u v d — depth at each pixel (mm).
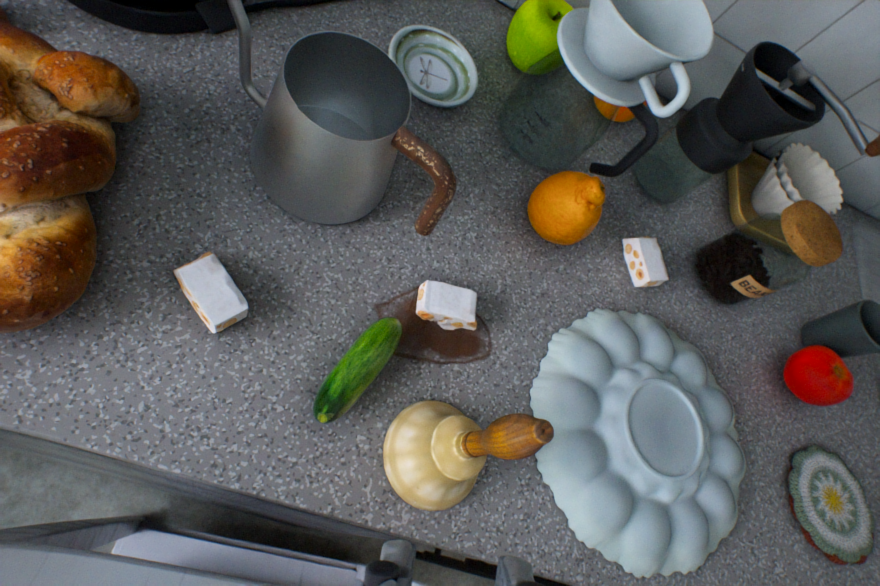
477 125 570
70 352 358
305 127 372
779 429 586
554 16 578
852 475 589
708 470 507
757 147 750
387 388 432
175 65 458
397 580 189
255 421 386
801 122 488
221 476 367
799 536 545
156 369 374
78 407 349
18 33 367
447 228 509
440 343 464
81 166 343
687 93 432
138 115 431
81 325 365
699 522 472
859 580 554
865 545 559
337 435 405
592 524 445
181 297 396
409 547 212
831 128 698
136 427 357
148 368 372
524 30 572
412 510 407
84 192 361
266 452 382
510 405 470
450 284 489
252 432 383
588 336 513
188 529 1006
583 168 610
